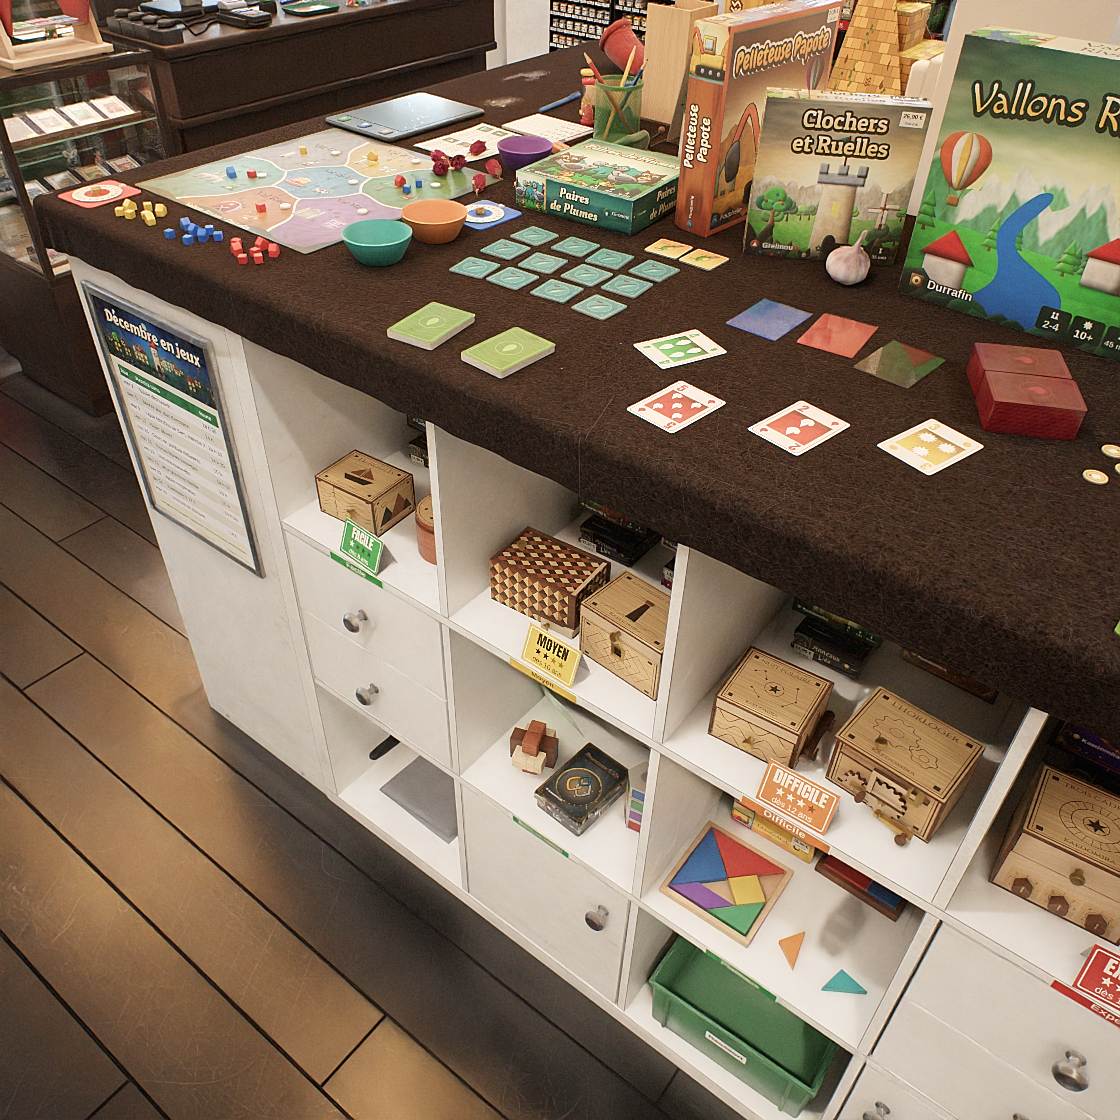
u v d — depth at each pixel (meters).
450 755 1.528
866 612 0.832
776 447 0.936
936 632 0.795
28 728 2.092
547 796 1.469
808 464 0.915
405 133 1.657
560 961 1.664
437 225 1.275
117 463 2.874
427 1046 1.595
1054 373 0.994
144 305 1.405
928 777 1.018
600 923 1.437
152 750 2.053
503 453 1.027
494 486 1.273
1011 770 0.850
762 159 1.224
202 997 1.650
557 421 0.965
